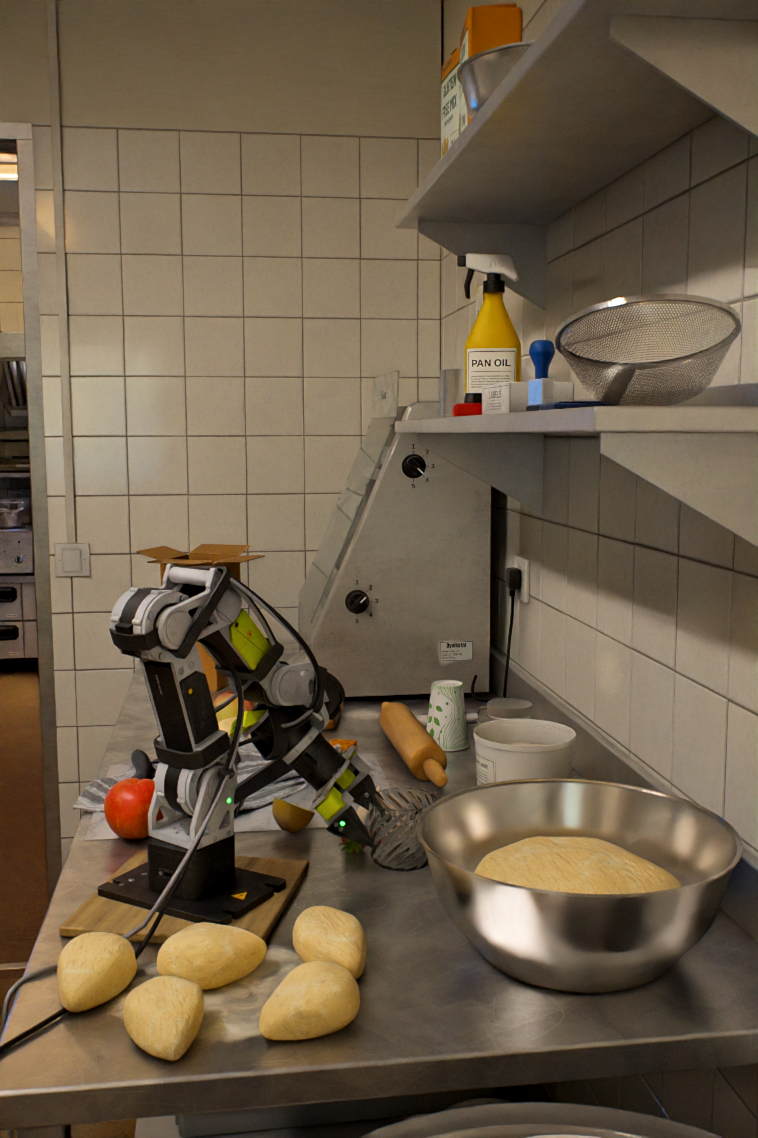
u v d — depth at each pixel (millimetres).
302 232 2771
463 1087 956
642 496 1501
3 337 6063
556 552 1895
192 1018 957
